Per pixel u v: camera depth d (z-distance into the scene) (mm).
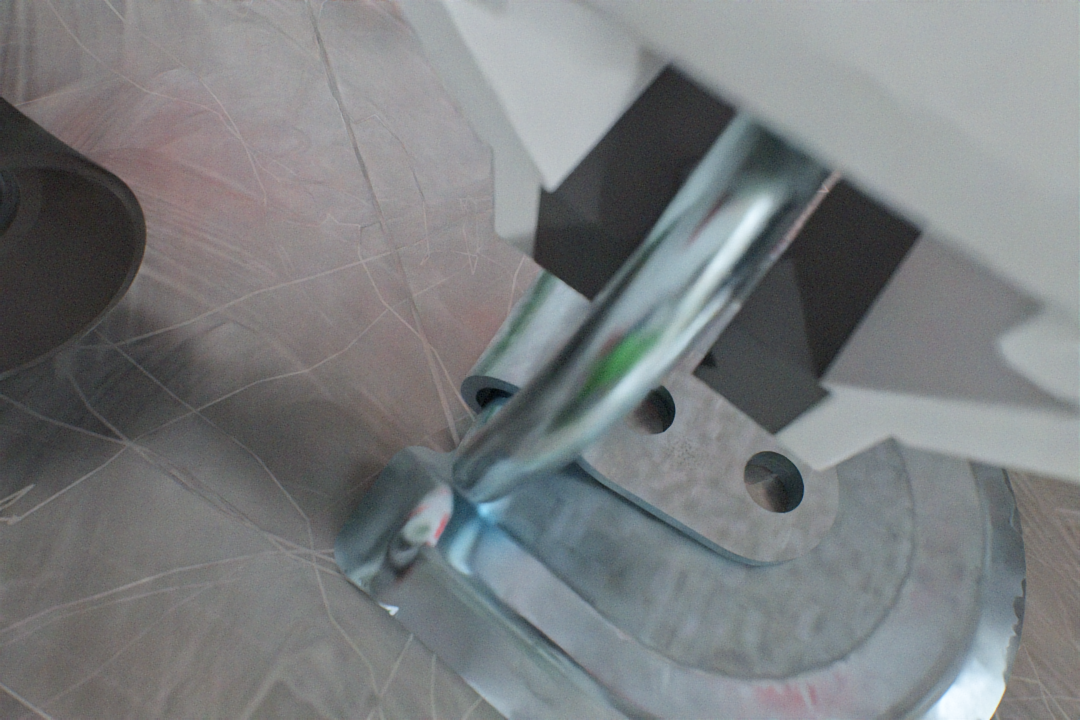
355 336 116
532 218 70
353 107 137
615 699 93
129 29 137
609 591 102
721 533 105
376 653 96
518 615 96
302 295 118
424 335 118
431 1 52
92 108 128
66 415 103
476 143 138
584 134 64
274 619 96
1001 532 114
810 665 101
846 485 115
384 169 132
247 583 97
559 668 94
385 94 140
